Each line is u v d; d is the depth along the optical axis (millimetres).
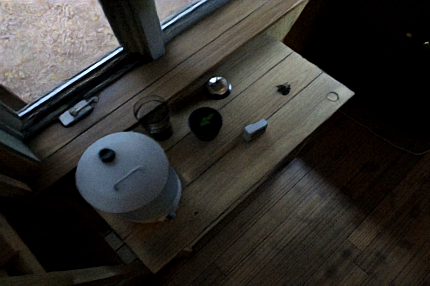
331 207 1495
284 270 1389
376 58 1431
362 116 1682
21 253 515
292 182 1544
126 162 621
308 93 966
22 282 440
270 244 1432
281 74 995
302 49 1717
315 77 989
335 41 1524
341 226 1460
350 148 1611
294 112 941
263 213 1487
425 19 1136
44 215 986
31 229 969
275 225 1464
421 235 1440
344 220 1470
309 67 1004
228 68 1006
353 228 1456
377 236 1440
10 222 947
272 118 934
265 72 999
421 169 1563
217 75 953
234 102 957
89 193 603
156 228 813
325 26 1697
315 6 1380
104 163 621
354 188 1529
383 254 1410
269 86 978
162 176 618
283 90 967
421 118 1496
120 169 615
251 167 875
